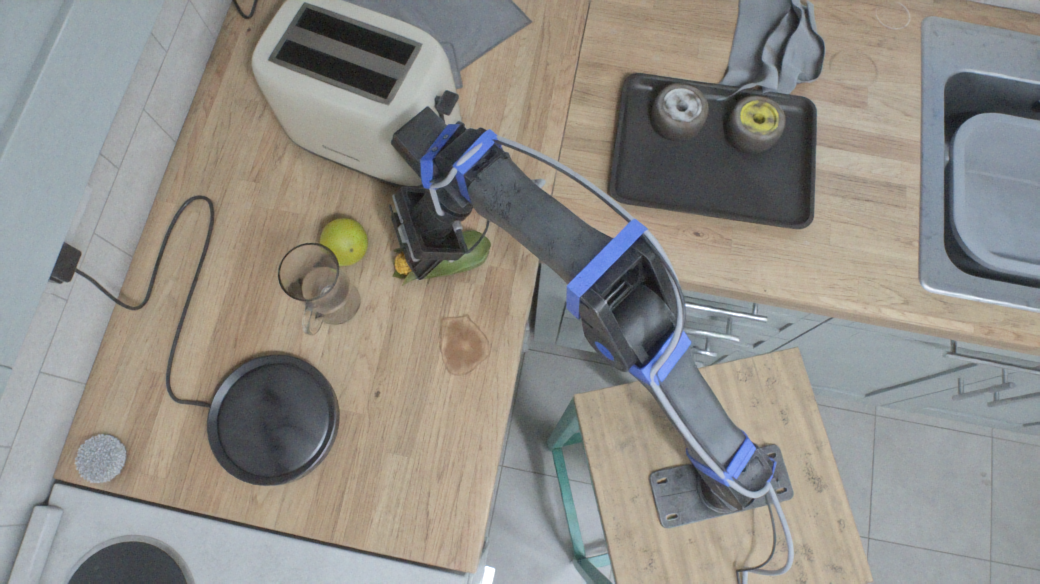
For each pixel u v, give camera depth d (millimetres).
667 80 1057
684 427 688
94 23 416
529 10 1121
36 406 854
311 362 953
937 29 1104
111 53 437
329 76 934
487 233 1007
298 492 903
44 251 412
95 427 929
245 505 898
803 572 870
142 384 946
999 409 1506
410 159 792
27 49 378
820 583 866
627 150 1043
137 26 457
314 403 921
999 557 1714
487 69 1089
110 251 946
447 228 840
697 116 1009
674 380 690
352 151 961
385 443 920
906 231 1003
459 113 1017
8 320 393
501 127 1058
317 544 884
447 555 878
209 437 902
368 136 894
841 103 1067
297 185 1032
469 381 944
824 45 1076
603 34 1106
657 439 921
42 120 390
